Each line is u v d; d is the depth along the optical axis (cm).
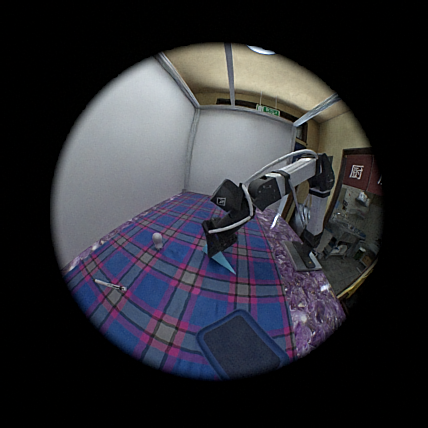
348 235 87.5
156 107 29.3
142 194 47.5
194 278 23.9
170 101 34.7
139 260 23.4
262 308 16.3
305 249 31.8
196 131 78.6
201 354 5.9
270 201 20.2
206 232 29.3
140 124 27.4
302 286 20.5
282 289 21.1
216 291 21.1
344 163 51.0
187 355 5.2
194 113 66.8
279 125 60.9
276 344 6.1
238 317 14.3
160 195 65.9
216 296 19.8
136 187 41.6
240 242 42.2
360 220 99.8
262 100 86.9
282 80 35.2
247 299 19.2
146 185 49.1
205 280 23.9
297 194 141.8
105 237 24.2
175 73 18.4
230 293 20.9
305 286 20.2
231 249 37.7
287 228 62.0
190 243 37.0
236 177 92.1
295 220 141.6
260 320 13.2
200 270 26.8
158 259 26.5
